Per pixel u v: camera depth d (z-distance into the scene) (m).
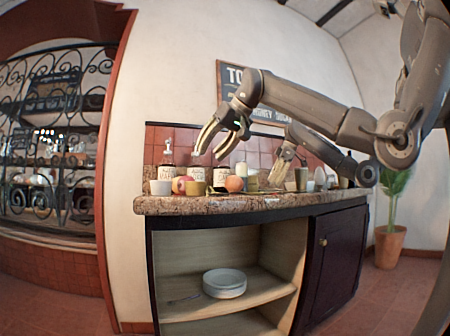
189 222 0.511
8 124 4.884
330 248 0.645
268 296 0.600
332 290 0.640
